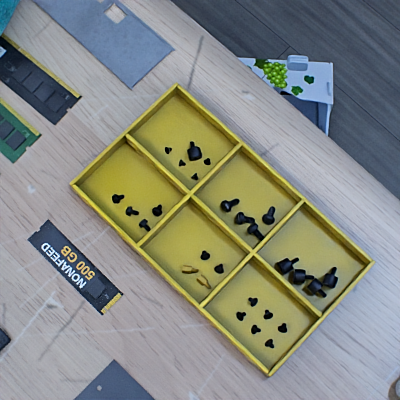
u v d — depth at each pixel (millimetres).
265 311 568
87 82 622
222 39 1602
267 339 565
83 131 611
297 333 566
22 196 597
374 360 563
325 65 1441
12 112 614
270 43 1599
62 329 570
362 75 1581
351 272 578
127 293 577
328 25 1611
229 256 582
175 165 600
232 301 572
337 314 573
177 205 579
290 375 561
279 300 573
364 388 558
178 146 605
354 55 1593
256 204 592
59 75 624
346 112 1559
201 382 560
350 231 590
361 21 1614
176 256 582
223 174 599
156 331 570
